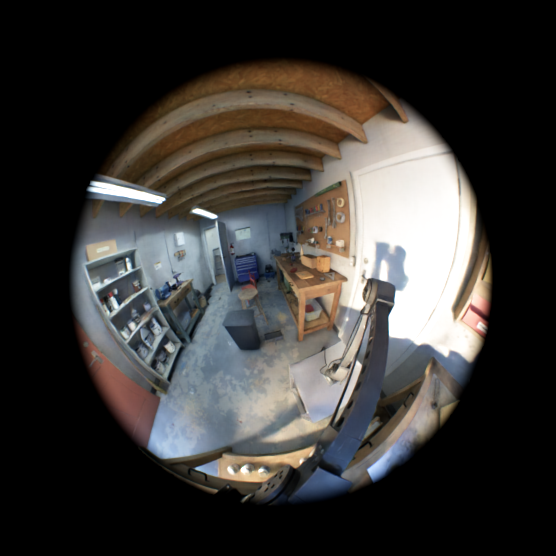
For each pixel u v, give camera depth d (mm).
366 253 807
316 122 263
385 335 107
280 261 2016
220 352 1281
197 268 2651
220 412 495
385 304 153
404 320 415
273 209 3108
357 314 1022
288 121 290
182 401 417
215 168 695
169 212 1169
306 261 1614
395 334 484
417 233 253
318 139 463
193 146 270
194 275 2456
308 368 504
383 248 595
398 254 458
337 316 1447
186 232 2011
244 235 3251
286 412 584
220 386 800
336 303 1324
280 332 1658
